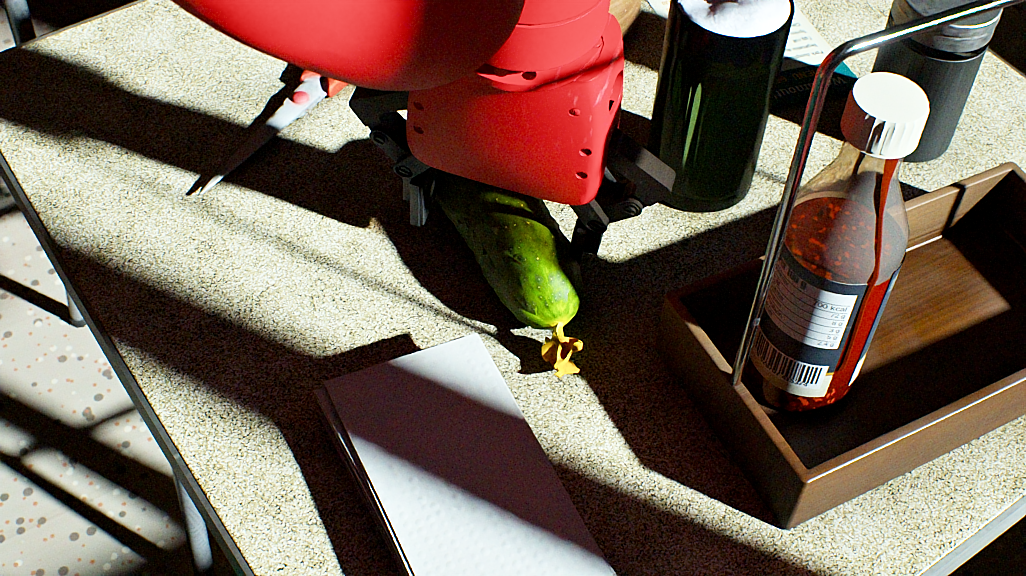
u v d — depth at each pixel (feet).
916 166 2.599
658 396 2.196
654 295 2.343
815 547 2.014
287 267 2.350
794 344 2.028
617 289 2.349
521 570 1.880
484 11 1.386
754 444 2.027
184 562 4.619
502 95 1.915
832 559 2.001
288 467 2.071
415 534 1.912
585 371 2.224
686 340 2.131
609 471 2.093
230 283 2.319
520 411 2.067
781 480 1.982
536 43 1.757
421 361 2.121
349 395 2.070
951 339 2.279
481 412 2.062
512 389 2.193
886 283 1.926
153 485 4.824
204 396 2.154
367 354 2.228
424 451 2.009
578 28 1.763
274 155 2.539
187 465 2.067
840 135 2.649
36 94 2.631
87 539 4.659
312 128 2.595
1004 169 2.390
